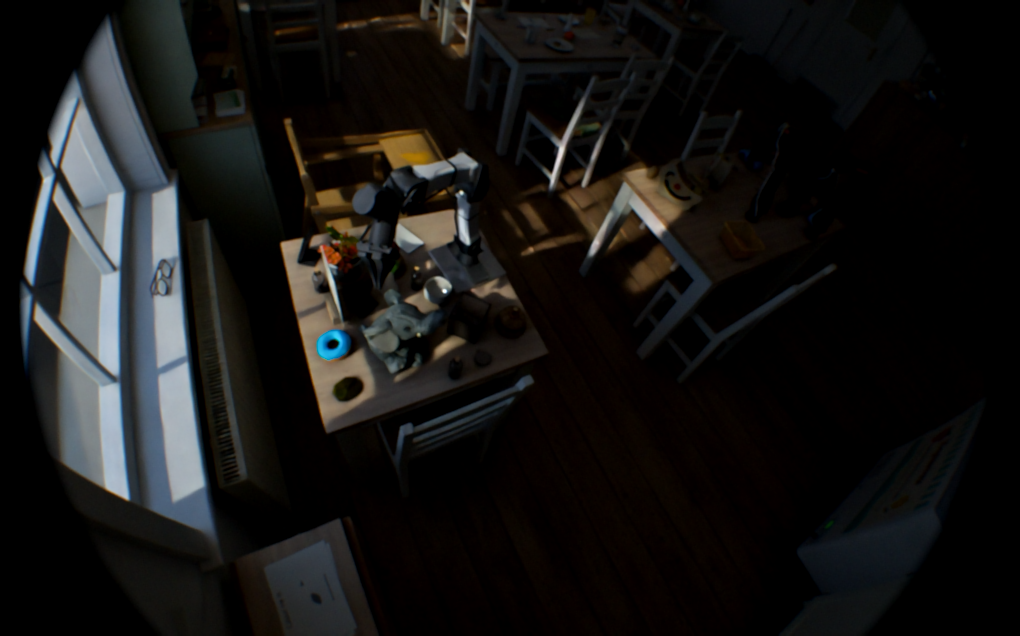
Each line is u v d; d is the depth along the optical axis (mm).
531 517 1773
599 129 2824
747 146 4137
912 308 3214
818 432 2306
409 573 1560
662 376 2322
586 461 1962
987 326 2969
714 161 2091
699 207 2024
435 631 1462
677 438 2121
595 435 2046
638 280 2714
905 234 3510
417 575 1562
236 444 1075
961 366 2949
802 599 1743
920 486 1476
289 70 3355
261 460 1259
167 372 1043
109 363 965
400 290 1406
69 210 901
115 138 1188
